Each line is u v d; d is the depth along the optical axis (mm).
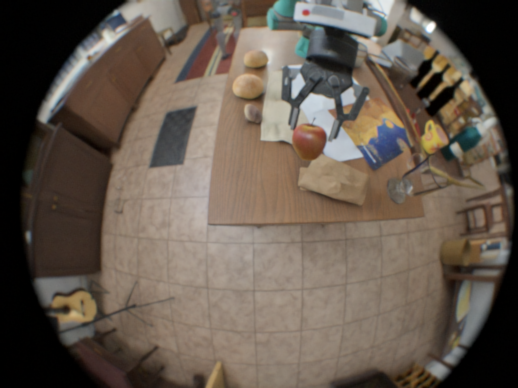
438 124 504
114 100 1012
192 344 927
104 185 1160
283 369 882
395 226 1117
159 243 1102
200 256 1086
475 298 635
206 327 968
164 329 946
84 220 874
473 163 777
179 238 1112
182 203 1168
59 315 394
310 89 197
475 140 258
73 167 724
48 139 425
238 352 923
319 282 1043
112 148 1318
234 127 386
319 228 1124
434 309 913
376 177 357
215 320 983
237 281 1050
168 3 1256
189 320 976
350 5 88
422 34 1317
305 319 985
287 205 343
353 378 776
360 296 1008
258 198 346
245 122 389
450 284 954
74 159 723
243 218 338
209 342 938
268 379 856
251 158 366
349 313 982
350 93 418
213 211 341
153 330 935
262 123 379
